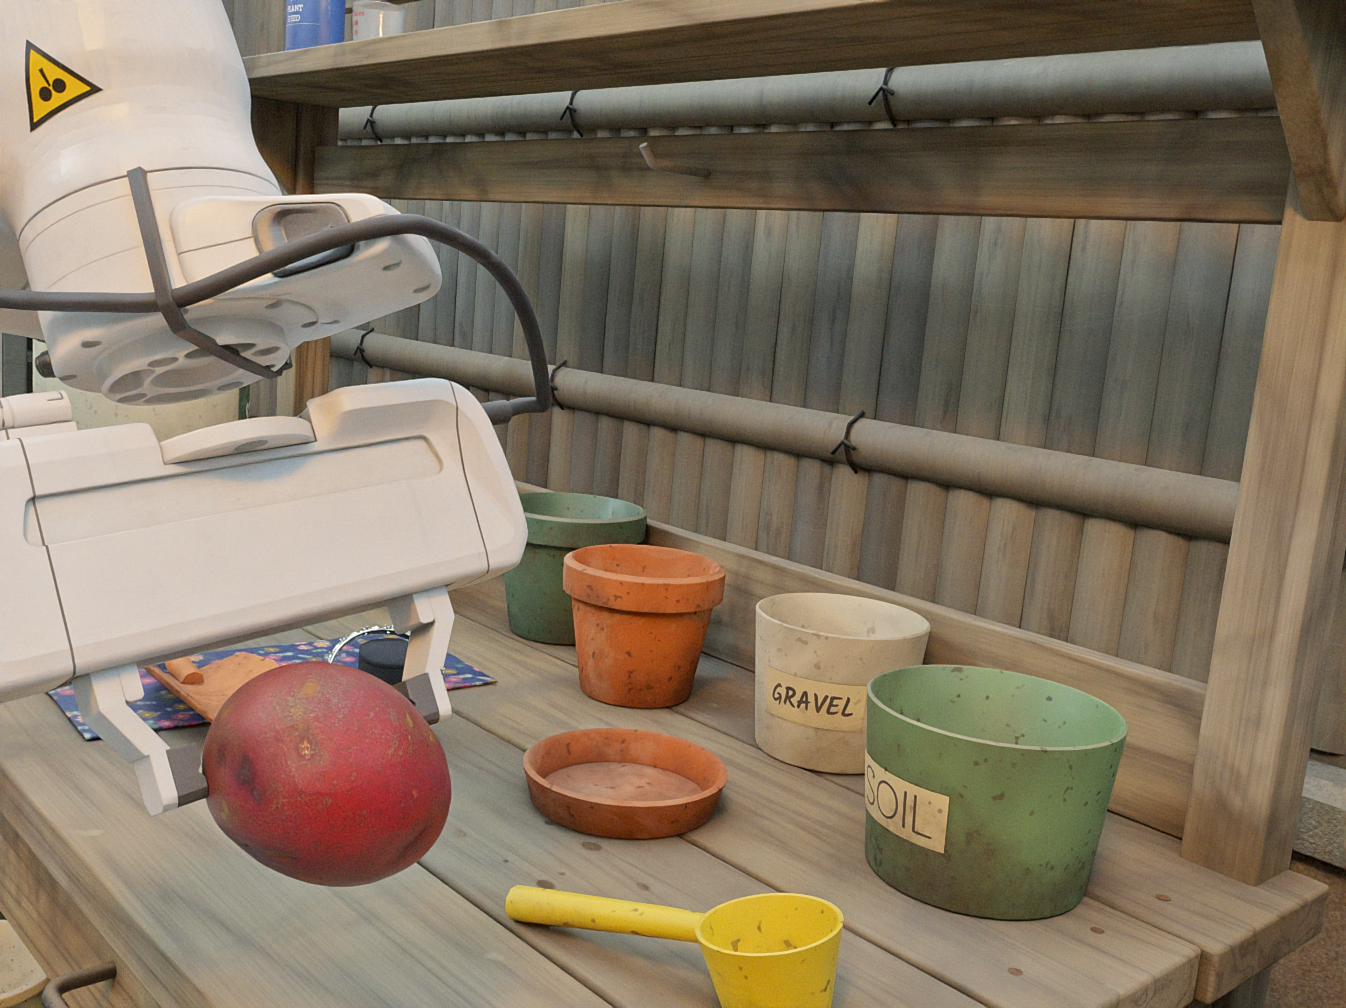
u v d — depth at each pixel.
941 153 0.850
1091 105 1.007
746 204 0.982
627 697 0.904
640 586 0.873
